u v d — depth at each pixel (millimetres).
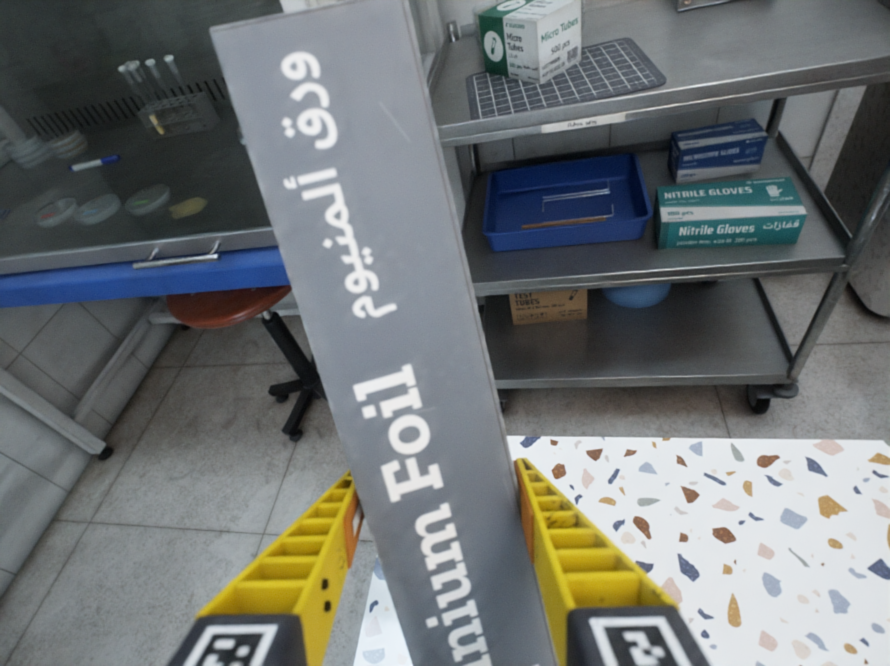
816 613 352
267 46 126
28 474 1462
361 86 132
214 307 1116
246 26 125
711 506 415
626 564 119
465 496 162
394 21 130
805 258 851
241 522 1368
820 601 356
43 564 1421
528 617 176
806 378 1281
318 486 1390
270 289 1113
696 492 425
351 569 1213
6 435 1409
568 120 729
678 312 1278
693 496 424
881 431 1152
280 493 1403
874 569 362
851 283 1392
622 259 981
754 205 904
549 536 131
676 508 420
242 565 1283
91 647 1227
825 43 711
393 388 151
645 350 1222
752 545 389
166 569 1324
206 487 1474
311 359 1646
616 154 1128
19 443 1441
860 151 1340
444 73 965
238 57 126
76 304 1630
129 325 1825
